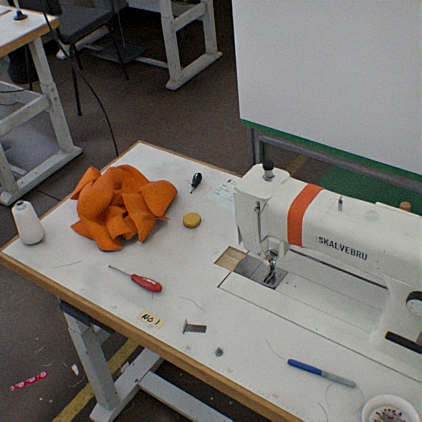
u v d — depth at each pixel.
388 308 1.027
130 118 3.290
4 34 2.463
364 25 1.282
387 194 2.220
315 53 1.404
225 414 1.839
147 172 1.603
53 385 1.983
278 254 1.129
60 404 1.924
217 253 1.334
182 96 3.426
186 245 1.364
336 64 1.385
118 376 1.985
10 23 2.554
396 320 1.028
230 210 1.445
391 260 0.958
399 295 0.989
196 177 1.521
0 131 2.619
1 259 1.410
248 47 1.523
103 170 1.630
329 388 1.044
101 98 3.503
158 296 1.251
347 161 1.558
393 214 0.992
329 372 1.069
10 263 1.388
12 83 3.772
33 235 1.395
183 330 1.164
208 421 1.770
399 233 0.955
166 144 3.052
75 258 1.367
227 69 3.633
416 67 1.263
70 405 1.917
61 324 2.185
